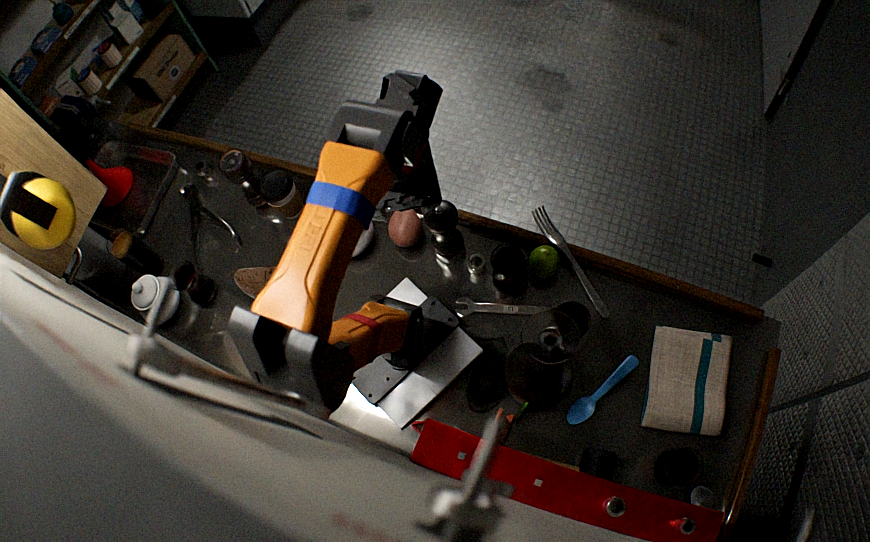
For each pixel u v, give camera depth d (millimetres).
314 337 435
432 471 601
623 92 2105
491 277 915
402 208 684
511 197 1981
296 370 452
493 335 876
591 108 2091
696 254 1796
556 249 894
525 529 302
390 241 966
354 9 2526
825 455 829
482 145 2085
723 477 726
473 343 862
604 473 717
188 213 1060
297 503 138
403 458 639
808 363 1084
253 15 2284
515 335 871
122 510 115
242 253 1001
